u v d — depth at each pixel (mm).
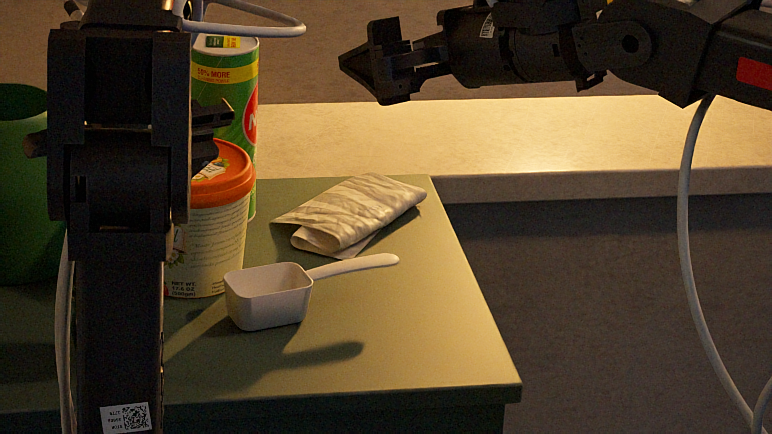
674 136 2098
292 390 1586
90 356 1200
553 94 2697
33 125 1680
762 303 2140
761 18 1252
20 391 1564
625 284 2097
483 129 2089
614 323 2117
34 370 1593
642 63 1264
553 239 2055
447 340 1672
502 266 2059
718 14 1239
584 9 1292
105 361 1202
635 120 2132
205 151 1501
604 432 2182
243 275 1690
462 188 1990
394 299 1732
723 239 2093
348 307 1714
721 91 1251
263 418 1600
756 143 2093
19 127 1673
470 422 1639
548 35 1308
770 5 1350
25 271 1714
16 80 2546
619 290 2099
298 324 1683
